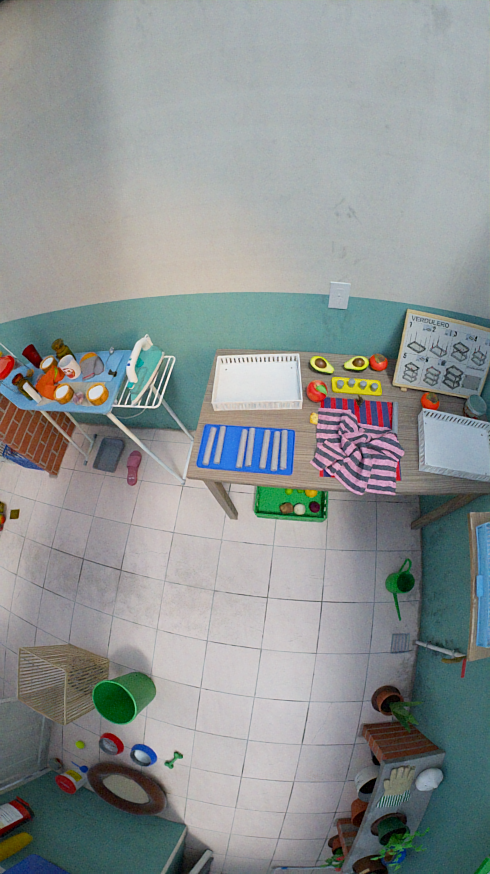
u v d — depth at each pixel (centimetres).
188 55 30.9
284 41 27.0
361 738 98.8
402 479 93.5
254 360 120.9
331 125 47.1
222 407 113.3
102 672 125.4
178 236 82.9
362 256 81.5
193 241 84.4
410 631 128.2
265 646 134.5
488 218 56.3
